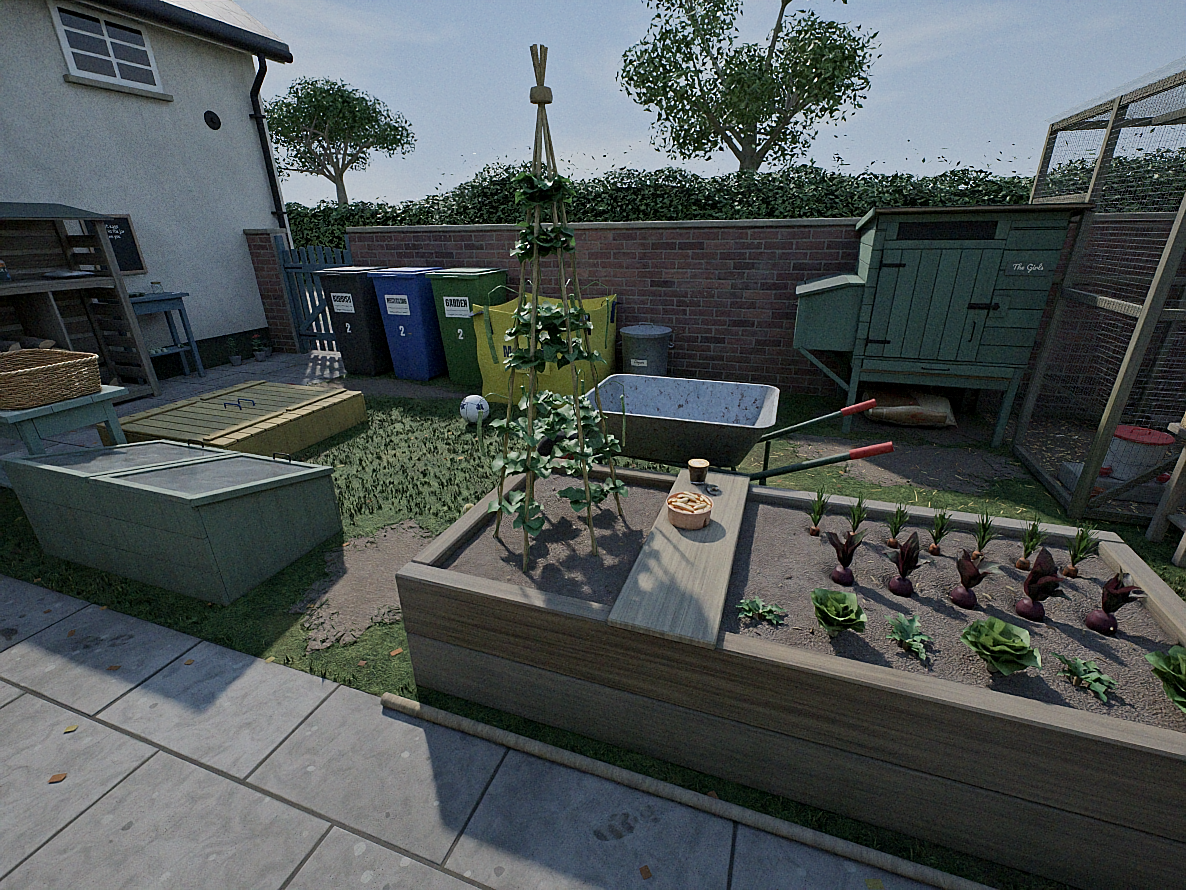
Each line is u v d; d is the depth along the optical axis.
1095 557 1.597
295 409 3.547
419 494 2.873
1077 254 2.781
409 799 1.335
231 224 5.671
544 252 1.444
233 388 4.002
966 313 3.116
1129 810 1.031
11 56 3.990
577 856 1.209
